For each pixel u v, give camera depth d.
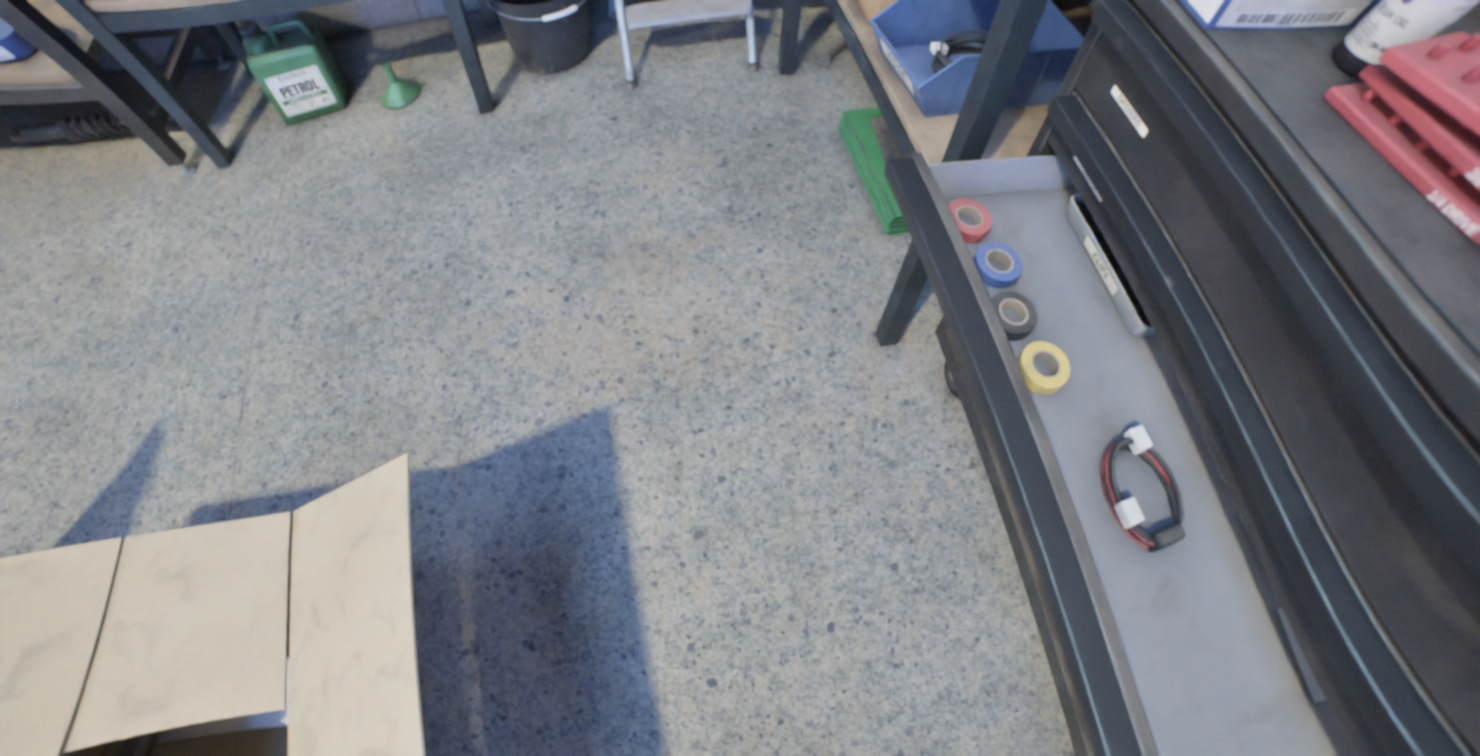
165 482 1.224
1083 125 0.724
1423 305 0.410
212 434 1.280
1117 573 0.656
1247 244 0.546
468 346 1.409
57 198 1.566
